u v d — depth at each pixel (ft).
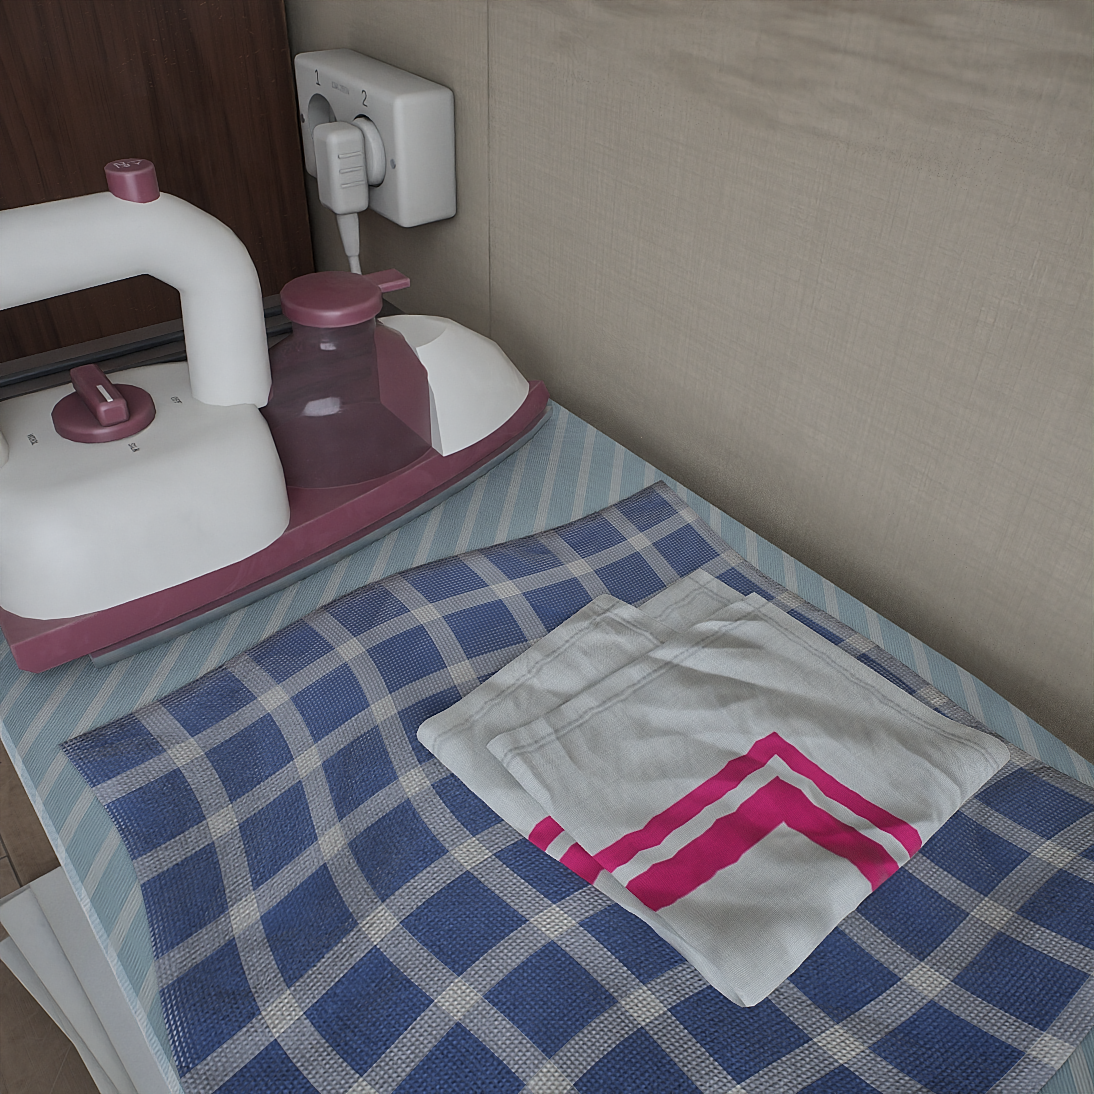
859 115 1.218
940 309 1.226
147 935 0.953
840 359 1.371
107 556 1.165
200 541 1.227
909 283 1.247
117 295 2.228
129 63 2.016
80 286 1.134
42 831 1.856
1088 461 1.148
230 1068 0.856
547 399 1.700
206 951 0.939
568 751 1.126
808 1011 0.913
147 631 1.247
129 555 1.180
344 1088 0.846
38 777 1.097
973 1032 0.902
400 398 1.532
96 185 2.090
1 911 1.609
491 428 1.535
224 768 1.108
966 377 1.231
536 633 1.298
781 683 1.221
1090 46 0.995
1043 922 0.992
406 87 1.821
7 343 2.135
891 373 1.315
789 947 0.932
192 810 1.063
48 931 1.586
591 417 1.868
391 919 0.972
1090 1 0.981
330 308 1.310
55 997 1.504
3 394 1.759
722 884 0.995
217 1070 0.854
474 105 1.809
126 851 1.024
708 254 1.493
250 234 2.348
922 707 1.206
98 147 2.057
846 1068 0.873
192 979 0.917
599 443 1.673
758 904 0.969
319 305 1.315
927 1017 0.912
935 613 1.399
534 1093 0.849
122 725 1.152
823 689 1.219
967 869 1.038
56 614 1.174
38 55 1.914
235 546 1.260
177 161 2.166
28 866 1.797
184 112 2.126
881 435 1.363
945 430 1.281
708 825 1.054
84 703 1.181
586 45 1.536
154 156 2.132
